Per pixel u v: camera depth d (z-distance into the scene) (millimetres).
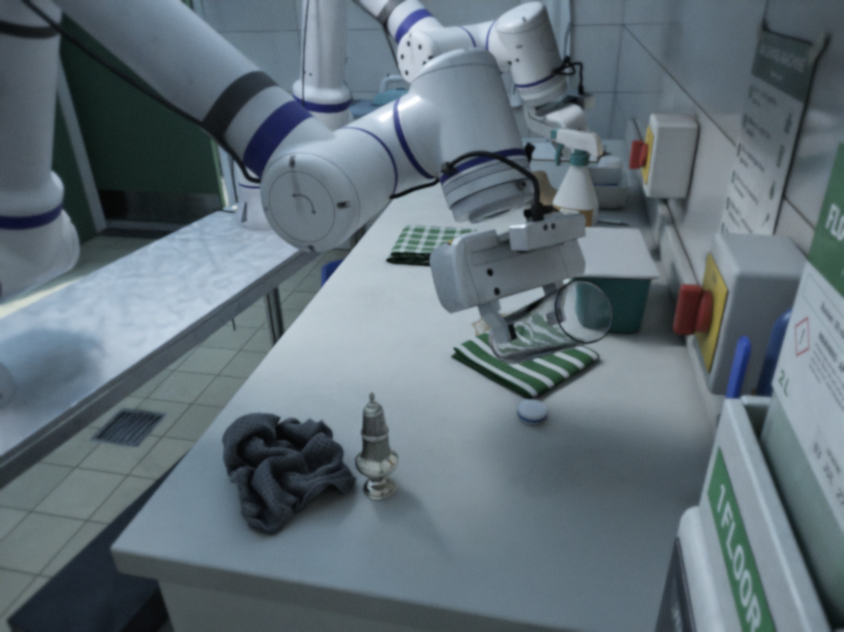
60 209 1047
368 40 3168
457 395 856
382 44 3163
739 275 537
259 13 3224
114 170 4180
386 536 642
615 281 942
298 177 584
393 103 710
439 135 672
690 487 690
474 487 700
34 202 983
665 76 1485
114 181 4220
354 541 638
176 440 2217
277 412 835
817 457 213
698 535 307
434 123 670
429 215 1515
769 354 511
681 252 1091
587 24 2922
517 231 619
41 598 1362
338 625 618
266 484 661
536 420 788
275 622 639
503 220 1467
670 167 1091
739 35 856
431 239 1309
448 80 657
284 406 846
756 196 718
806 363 227
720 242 598
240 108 606
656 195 1119
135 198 4244
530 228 613
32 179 971
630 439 764
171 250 1589
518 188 660
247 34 3288
